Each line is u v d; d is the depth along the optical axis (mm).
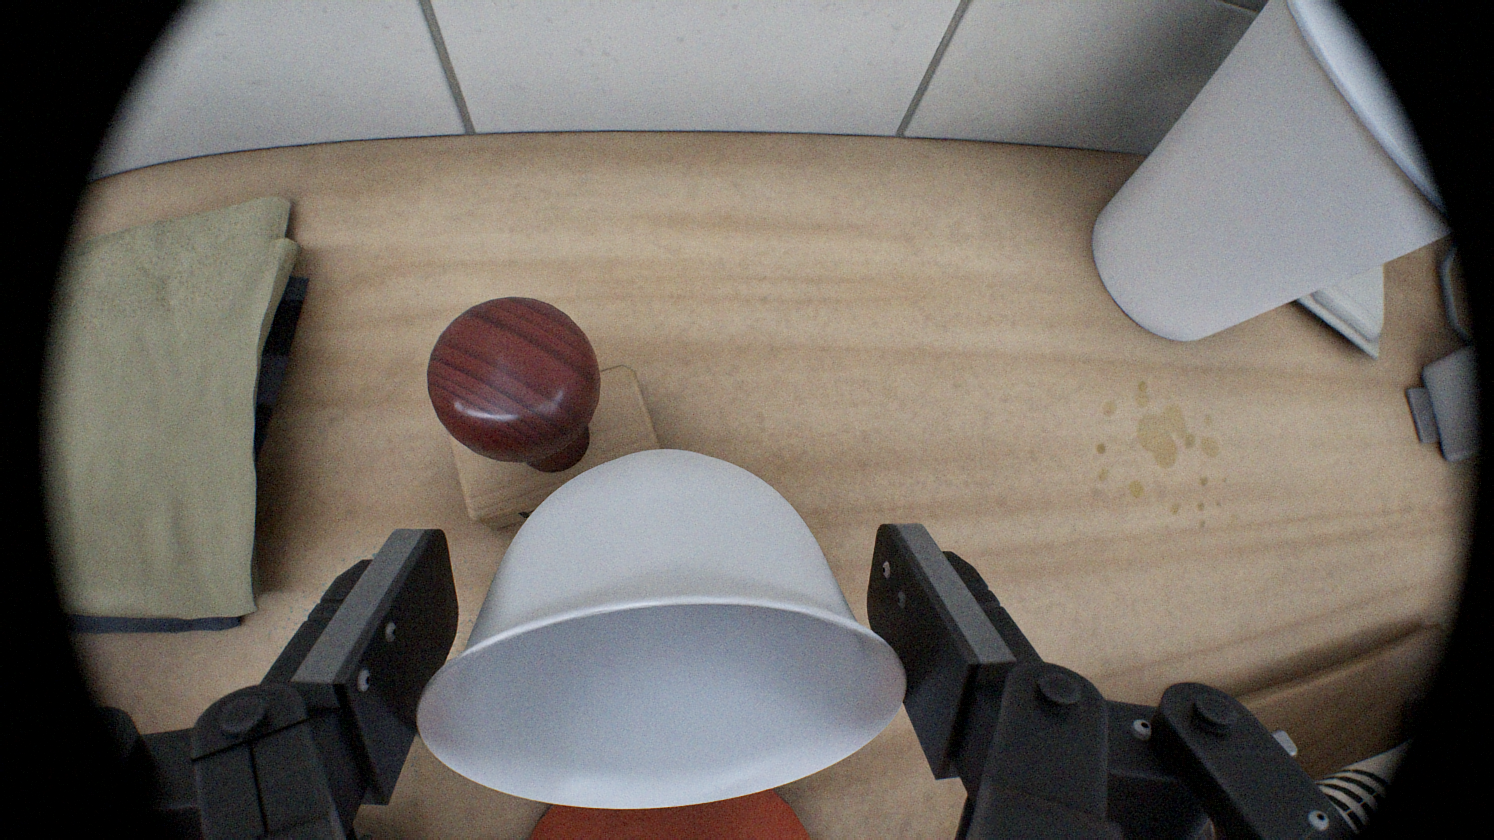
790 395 192
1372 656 188
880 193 218
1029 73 197
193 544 140
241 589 139
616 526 87
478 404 105
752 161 213
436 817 146
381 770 74
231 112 169
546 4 156
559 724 117
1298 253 155
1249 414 217
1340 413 225
